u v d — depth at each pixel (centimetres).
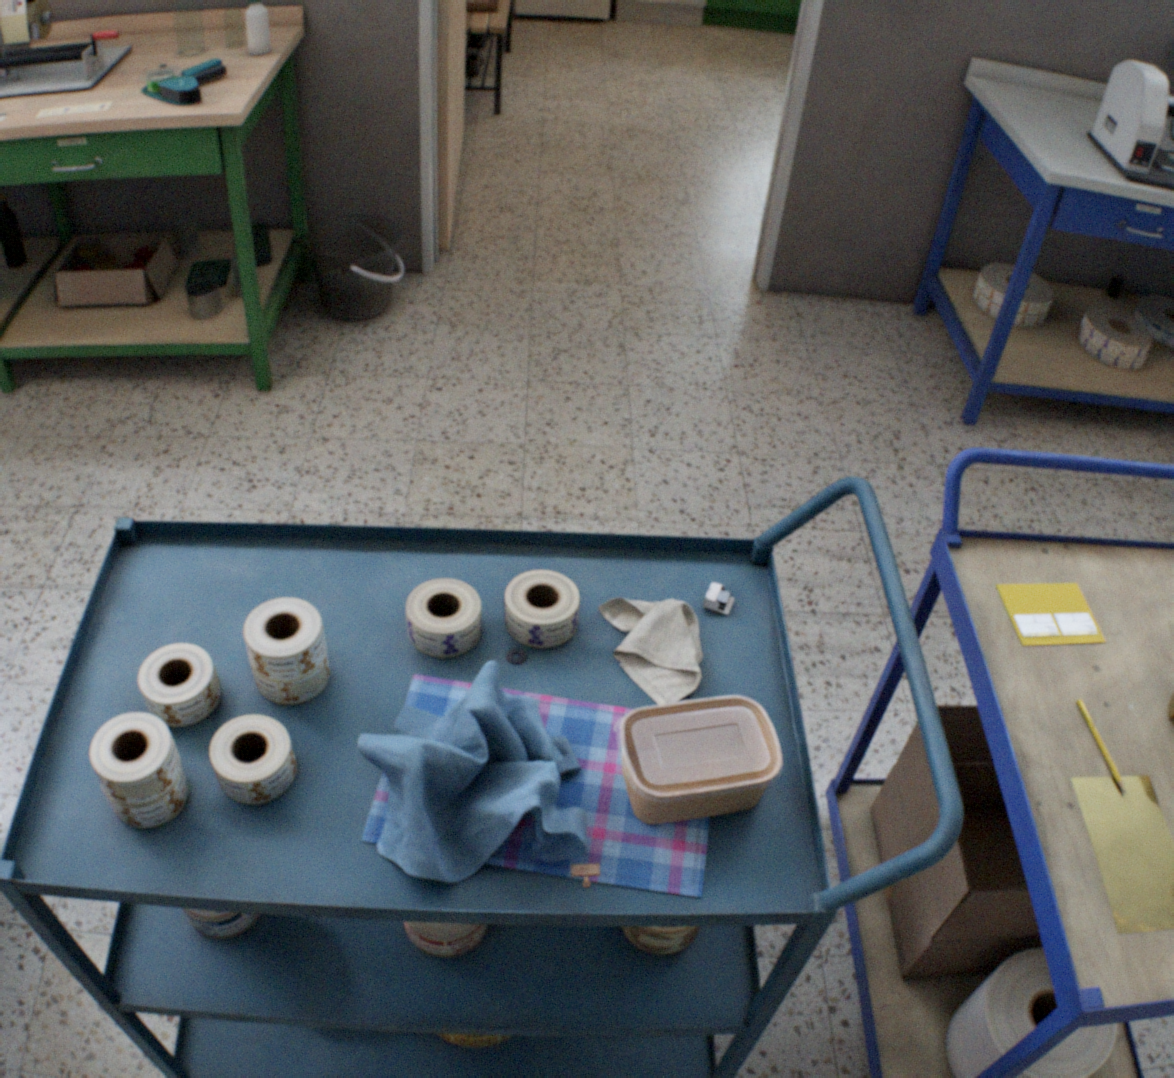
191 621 128.0
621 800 116.1
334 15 277.8
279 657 114.1
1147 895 113.2
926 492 291.6
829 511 282.1
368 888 106.2
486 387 306.5
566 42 532.6
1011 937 164.5
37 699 218.0
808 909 108.2
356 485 273.4
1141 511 296.7
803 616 255.1
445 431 291.2
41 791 109.1
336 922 140.2
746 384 318.6
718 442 297.8
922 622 163.1
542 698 124.7
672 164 426.2
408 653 127.8
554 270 355.8
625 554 142.4
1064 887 113.5
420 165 318.9
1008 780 125.3
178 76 246.4
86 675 120.7
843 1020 186.4
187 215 324.6
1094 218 259.5
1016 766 123.4
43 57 235.1
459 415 296.5
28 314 287.8
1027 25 282.9
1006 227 338.6
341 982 134.3
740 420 305.8
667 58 526.0
